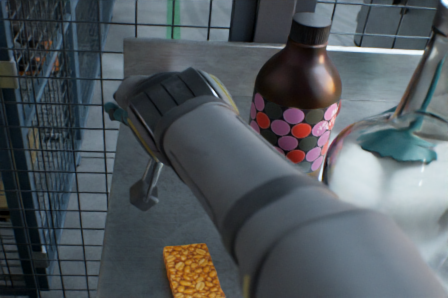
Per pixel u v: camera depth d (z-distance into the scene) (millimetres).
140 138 391
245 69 818
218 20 3287
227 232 248
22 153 1161
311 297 193
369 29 2536
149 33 3064
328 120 587
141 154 709
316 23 539
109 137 2233
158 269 556
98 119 2332
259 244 224
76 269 1664
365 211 217
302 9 790
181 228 606
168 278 543
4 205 1513
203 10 3396
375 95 862
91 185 1985
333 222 211
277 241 219
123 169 681
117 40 2962
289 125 577
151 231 599
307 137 588
